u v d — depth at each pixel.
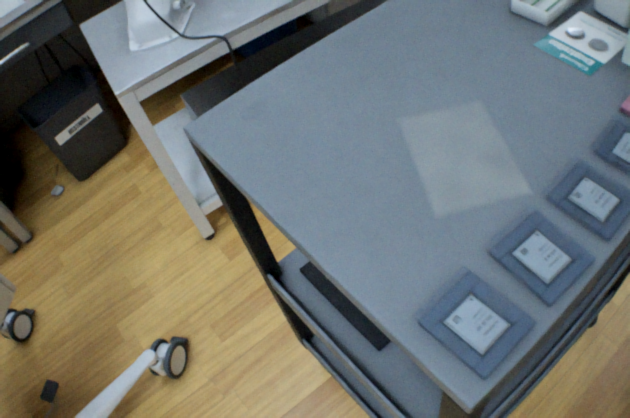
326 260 0.441
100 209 1.675
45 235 1.656
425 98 0.541
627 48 0.504
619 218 0.404
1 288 0.792
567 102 0.499
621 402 0.978
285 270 0.867
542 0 0.619
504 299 0.385
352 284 0.421
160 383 1.244
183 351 1.251
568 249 0.398
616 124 0.468
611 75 0.512
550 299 0.375
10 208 1.771
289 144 0.536
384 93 0.558
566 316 0.451
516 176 0.454
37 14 1.248
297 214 0.477
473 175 0.465
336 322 0.790
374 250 0.437
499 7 0.626
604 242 0.394
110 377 1.277
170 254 1.496
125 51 1.136
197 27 1.128
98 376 1.285
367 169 0.494
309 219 0.471
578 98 0.500
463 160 0.478
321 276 0.833
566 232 0.408
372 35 0.631
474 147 0.485
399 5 0.666
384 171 0.489
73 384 1.281
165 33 1.109
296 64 0.622
